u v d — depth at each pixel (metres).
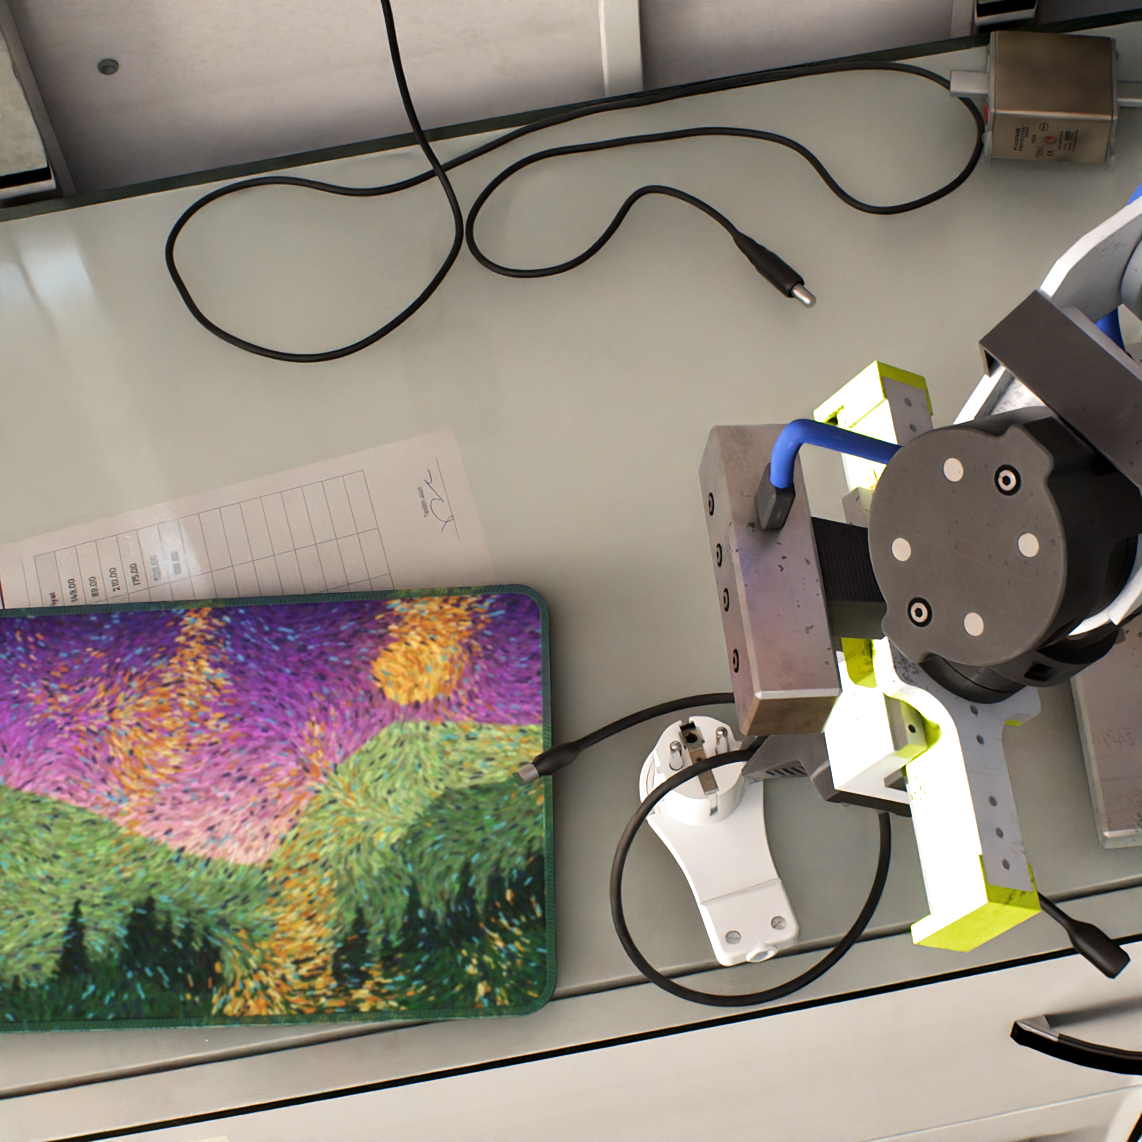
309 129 1.062
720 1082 0.899
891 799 0.750
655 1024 0.836
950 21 1.073
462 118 1.074
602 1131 0.926
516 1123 0.899
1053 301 0.633
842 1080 0.924
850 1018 0.861
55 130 1.034
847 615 0.701
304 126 1.060
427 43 1.028
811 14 1.054
